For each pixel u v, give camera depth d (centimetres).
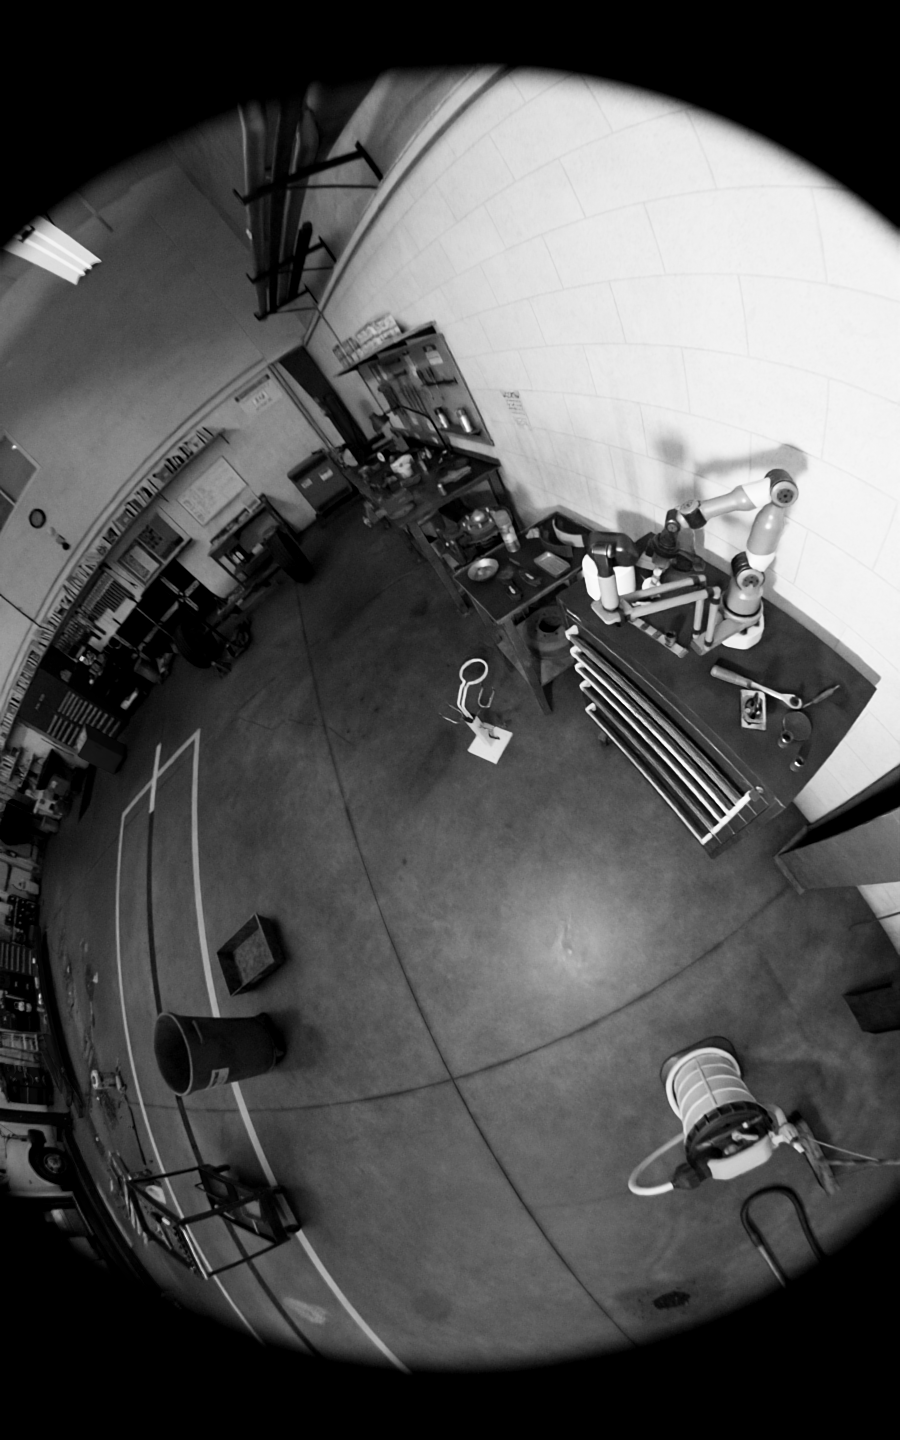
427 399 206.6
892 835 46.3
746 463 66.7
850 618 63.4
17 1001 303.2
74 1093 178.9
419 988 161.5
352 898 202.3
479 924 168.1
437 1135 114.2
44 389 176.9
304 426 444.1
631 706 106.6
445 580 249.7
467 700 237.6
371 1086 138.8
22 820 521.0
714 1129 48.5
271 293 167.6
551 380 106.3
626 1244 47.0
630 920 141.4
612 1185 73.6
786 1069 74.1
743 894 124.1
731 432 63.6
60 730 483.0
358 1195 97.7
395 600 326.2
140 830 356.2
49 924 427.9
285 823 252.9
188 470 404.8
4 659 378.0
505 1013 140.8
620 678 102.3
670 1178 65.7
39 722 444.6
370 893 199.5
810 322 23.6
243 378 344.2
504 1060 128.4
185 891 268.0
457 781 212.6
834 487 47.2
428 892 186.8
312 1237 76.5
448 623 280.7
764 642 78.2
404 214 61.0
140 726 512.9
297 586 443.9
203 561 518.1
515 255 60.3
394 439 283.6
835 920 96.5
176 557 487.6
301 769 272.1
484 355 123.0
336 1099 138.7
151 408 305.9
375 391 284.6
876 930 82.6
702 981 114.2
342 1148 119.2
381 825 219.0
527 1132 104.0
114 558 423.9
